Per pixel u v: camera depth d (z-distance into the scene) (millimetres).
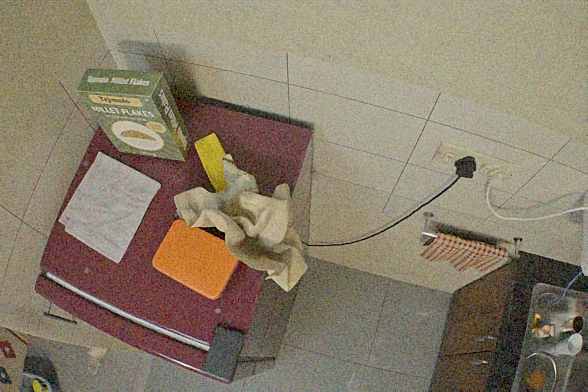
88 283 797
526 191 959
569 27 492
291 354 1949
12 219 708
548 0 470
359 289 2081
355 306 2046
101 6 769
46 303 878
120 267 814
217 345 746
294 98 916
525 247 1269
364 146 1014
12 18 544
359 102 860
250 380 1893
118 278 804
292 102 933
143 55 914
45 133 772
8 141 650
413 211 1214
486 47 609
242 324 775
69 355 1887
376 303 2052
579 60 539
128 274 809
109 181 887
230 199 846
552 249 1218
